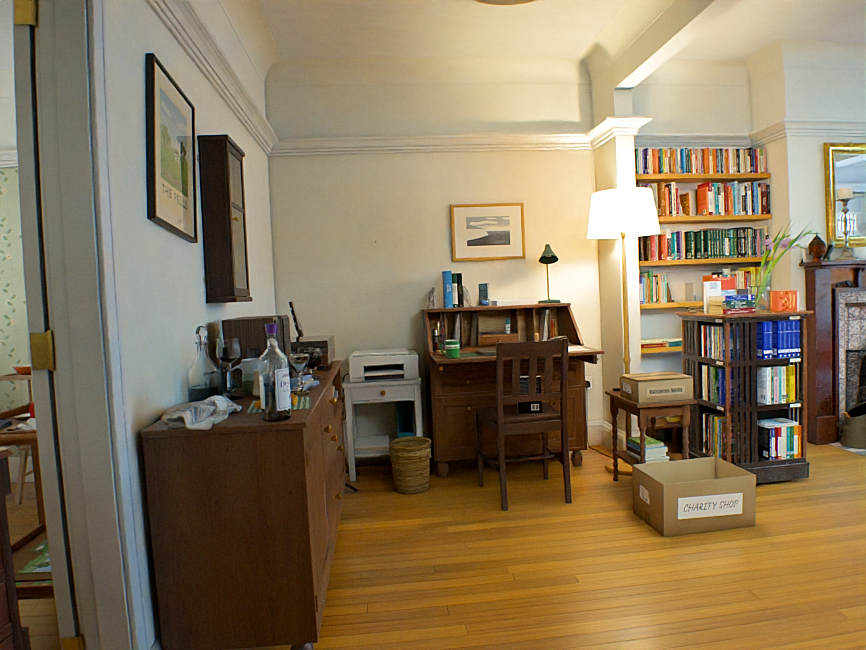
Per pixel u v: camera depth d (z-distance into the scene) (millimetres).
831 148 3835
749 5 3190
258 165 3527
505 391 3577
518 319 4046
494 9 3180
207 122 2446
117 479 1447
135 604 1476
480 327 4021
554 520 2829
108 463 1435
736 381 3082
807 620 1844
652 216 3351
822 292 3793
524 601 2091
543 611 2016
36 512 3181
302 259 3906
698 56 3931
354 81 3885
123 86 1602
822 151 3850
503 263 4046
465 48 3691
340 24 3275
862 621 1808
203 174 2307
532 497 3163
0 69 3526
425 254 3988
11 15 2882
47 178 1401
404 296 3987
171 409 1759
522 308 4045
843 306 3840
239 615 1636
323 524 2005
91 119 1402
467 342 4017
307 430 1725
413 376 3616
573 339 3751
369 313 3968
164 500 1601
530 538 2634
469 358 3205
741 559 2305
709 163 3996
